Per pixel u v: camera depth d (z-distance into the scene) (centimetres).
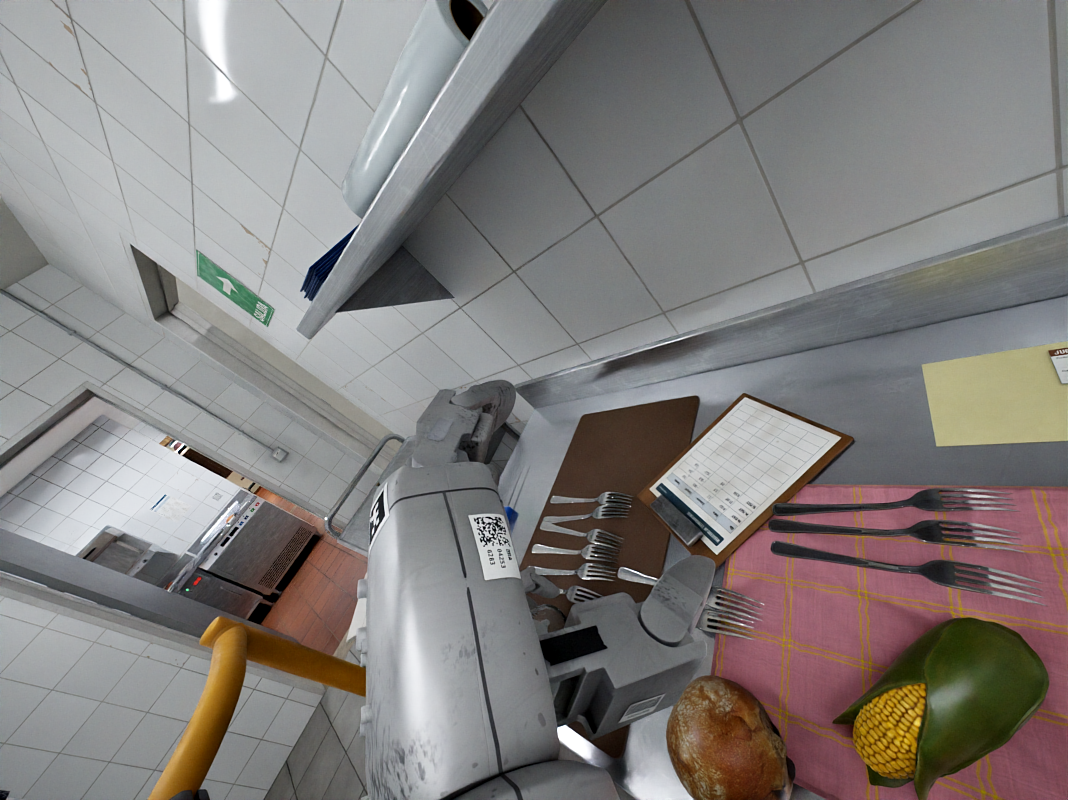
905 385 45.5
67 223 143.5
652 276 61.2
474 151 47.3
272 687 226.9
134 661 193.5
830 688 33.8
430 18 33.6
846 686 33.2
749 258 52.9
